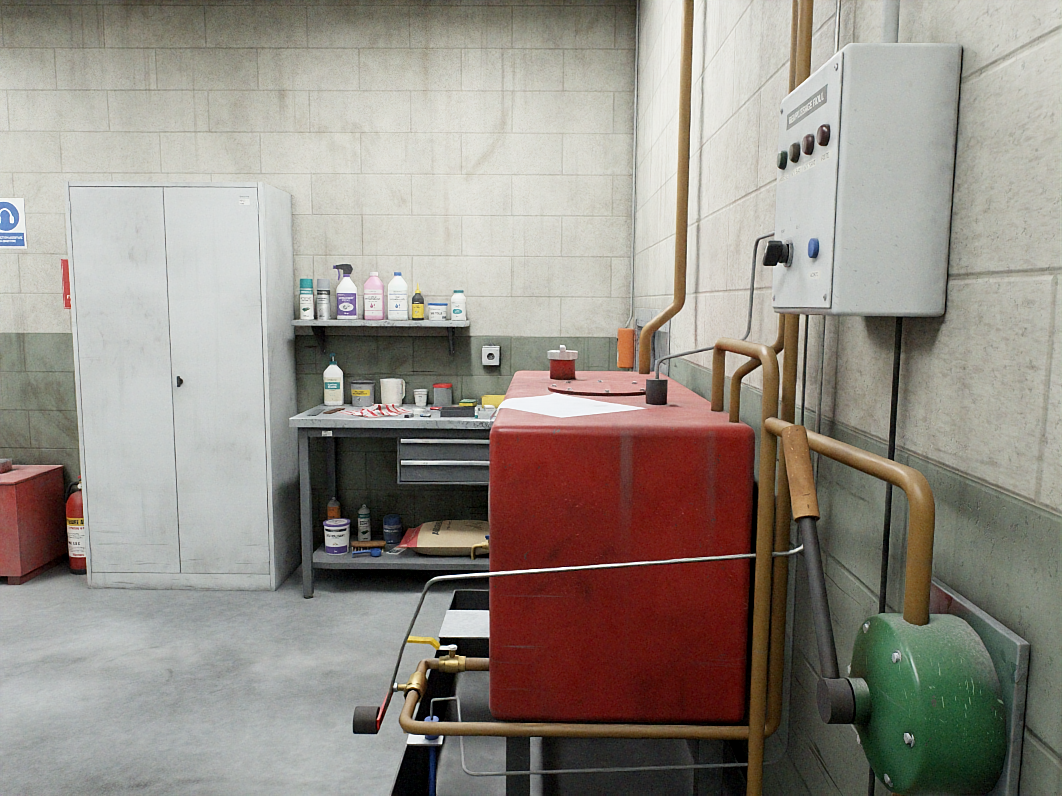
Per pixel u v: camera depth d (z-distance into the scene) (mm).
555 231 4076
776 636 1296
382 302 4002
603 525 1381
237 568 3872
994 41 780
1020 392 732
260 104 4026
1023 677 715
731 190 1883
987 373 787
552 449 1367
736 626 1398
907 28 969
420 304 3995
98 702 2799
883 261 861
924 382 918
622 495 1374
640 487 1372
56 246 4124
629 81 3985
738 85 1823
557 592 1396
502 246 4089
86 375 3774
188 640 3314
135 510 3847
